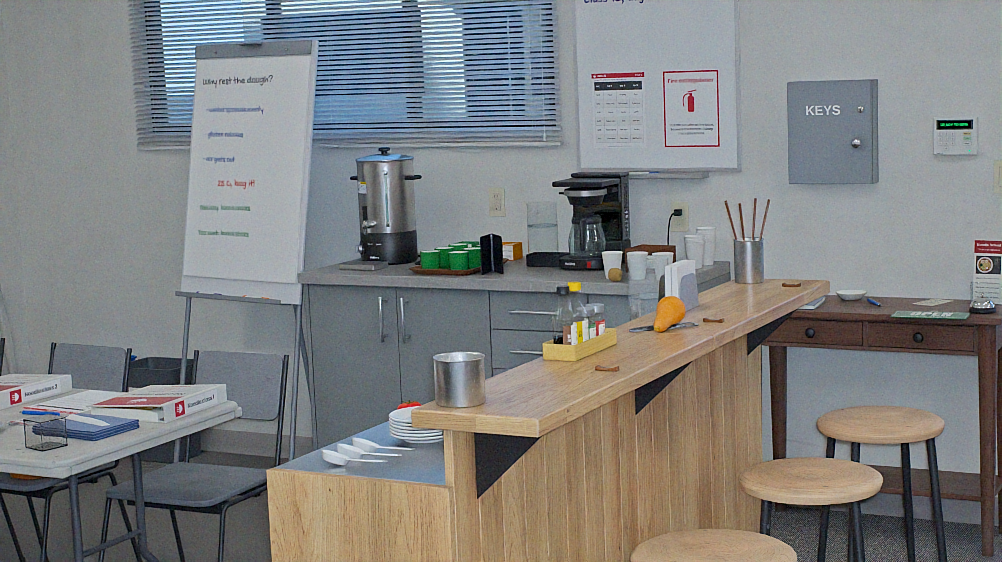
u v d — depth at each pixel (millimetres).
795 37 5920
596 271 6004
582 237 5986
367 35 6717
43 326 7797
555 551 3562
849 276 5952
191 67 7148
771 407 6047
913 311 5511
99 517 6399
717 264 6060
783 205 6029
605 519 3788
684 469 4212
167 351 7469
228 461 7210
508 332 5955
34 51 7583
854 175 5799
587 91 6313
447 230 6701
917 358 5879
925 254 5813
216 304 7302
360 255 6913
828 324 5632
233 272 6635
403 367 6185
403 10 6607
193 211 6793
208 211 6738
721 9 6020
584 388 3270
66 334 7737
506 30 6412
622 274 5898
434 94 6603
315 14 6808
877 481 3691
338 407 6348
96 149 7494
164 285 7423
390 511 3211
